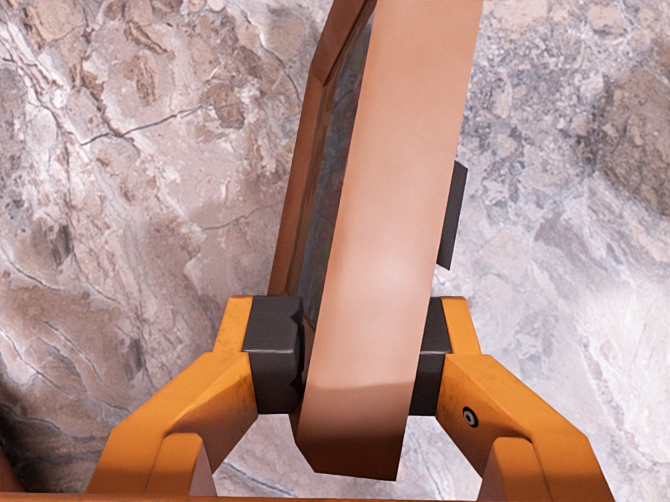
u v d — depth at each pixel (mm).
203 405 80
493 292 249
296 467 252
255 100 259
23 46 268
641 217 245
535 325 247
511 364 247
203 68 261
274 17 260
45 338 262
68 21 266
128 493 66
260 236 257
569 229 247
